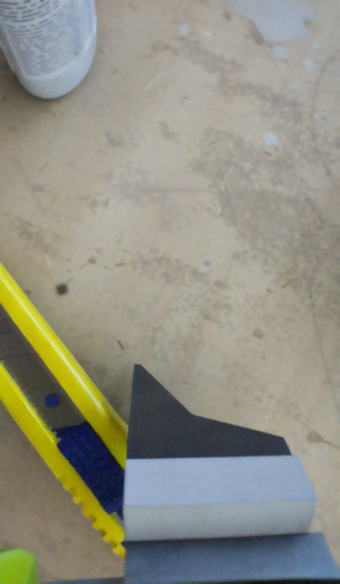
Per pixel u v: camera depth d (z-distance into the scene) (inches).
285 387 6.01
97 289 5.91
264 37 6.73
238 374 5.96
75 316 5.83
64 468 4.75
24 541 5.38
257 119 6.52
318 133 6.60
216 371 5.94
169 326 5.95
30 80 5.48
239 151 6.42
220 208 6.26
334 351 6.16
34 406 5.03
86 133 6.19
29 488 5.47
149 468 3.03
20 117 6.12
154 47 6.50
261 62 6.66
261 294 6.16
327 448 5.96
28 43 4.77
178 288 6.04
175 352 5.91
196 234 6.17
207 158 6.34
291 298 6.20
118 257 6.00
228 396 5.91
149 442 3.42
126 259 6.01
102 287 5.92
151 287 5.99
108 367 5.78
